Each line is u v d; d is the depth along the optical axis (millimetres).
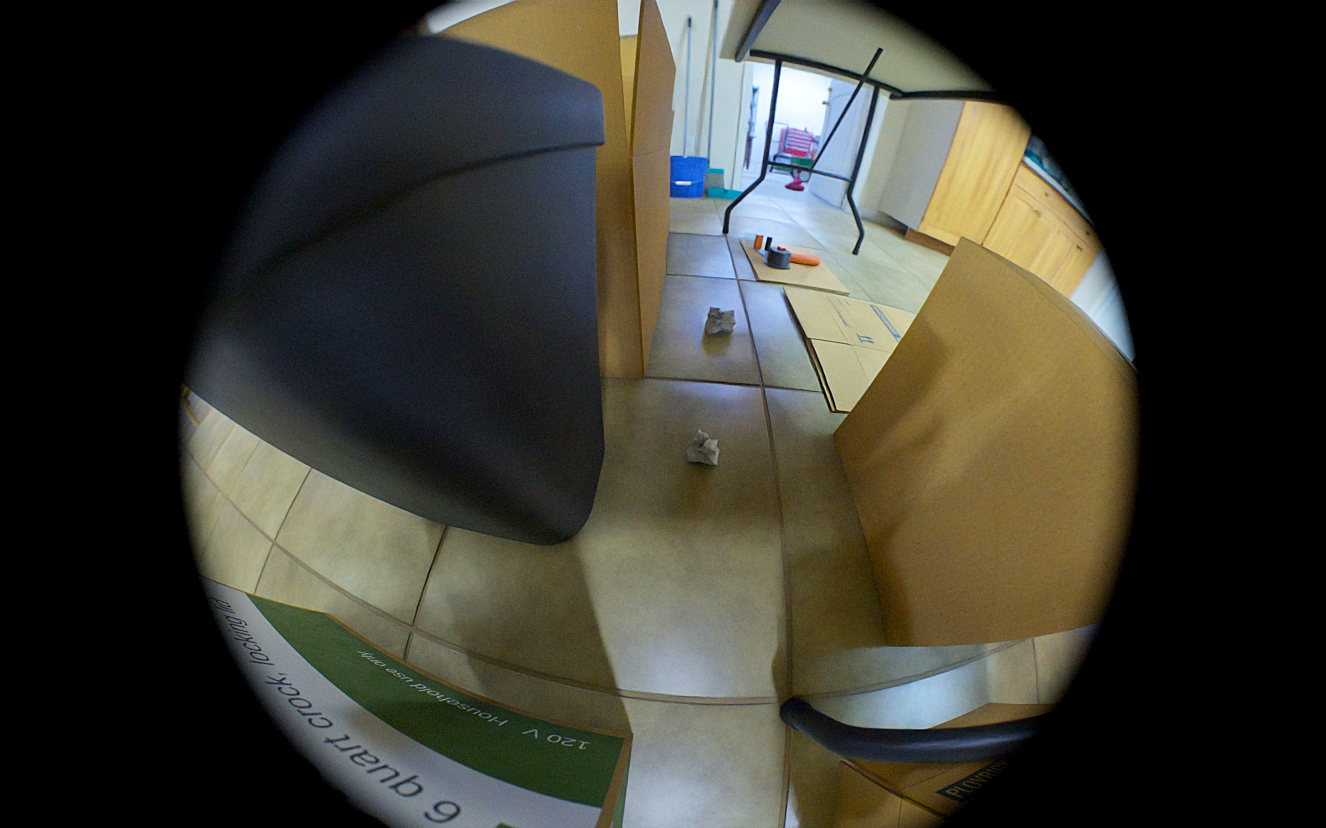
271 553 260
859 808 110
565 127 87
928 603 198
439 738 114
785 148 4615
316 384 51
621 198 259
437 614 262
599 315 391
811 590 286
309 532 298
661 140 381
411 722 117
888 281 840
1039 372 109
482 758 111
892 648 234
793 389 479
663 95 292
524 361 123
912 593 222
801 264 829
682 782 174
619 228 287
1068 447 89
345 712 86
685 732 205
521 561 309
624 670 243
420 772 74
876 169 1376
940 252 1378
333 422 65
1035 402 115
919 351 234
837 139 1553
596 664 246
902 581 240
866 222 1573
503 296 95
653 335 567
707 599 287
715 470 383
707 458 373
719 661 247
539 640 257
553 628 266
